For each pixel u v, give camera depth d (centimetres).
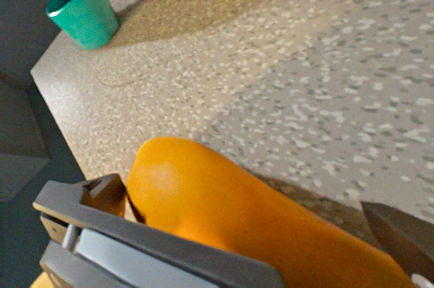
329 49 8.9
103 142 16.3
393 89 7.2
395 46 7.6
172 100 13.4
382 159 6.8
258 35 11.3
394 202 6.3
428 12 7.4
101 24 19.6
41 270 96.0
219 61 12.3
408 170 6.3
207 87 12.1
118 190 9.5
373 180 6.7
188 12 15.7
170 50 15.4
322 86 8.5
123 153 14.5
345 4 9.1
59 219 7.6
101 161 15.6
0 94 161.0
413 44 7.3
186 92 12.9
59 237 7.7
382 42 7.9
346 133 7.5
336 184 7.2
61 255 5.2
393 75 7.3
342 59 8.5
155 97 14.5
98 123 17.8
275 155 8.7
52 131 142.8
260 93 10.0
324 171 7.5
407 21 7.6
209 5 14.6
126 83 17.4
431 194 5.9
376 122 7.2
